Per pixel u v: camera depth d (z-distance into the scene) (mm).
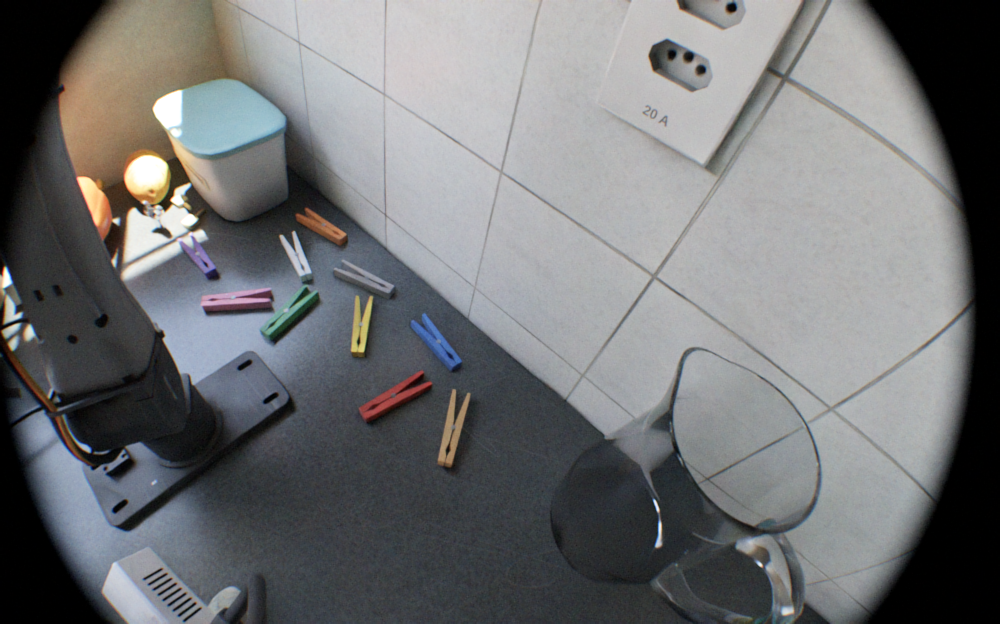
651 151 260
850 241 208
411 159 425
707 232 263
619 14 227
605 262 332
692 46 205
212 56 578
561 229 343
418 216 471
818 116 189
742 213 242
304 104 505
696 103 220
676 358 335
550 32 260
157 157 522
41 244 182
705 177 246
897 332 211
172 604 168
